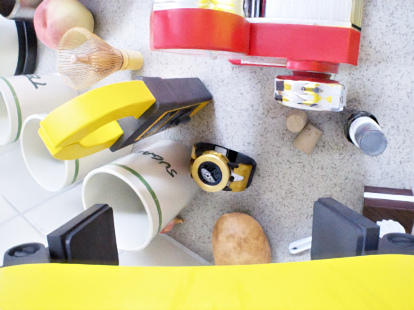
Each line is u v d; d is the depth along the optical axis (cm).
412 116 23.8
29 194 36.5
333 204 9.6
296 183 31.1
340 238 8.3
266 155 31.4
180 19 11.5
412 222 21.4
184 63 31.7
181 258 39.4
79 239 7.8
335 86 15.6
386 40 22.7
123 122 21.9
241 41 13.3
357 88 25.3
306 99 16.0
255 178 32.9
